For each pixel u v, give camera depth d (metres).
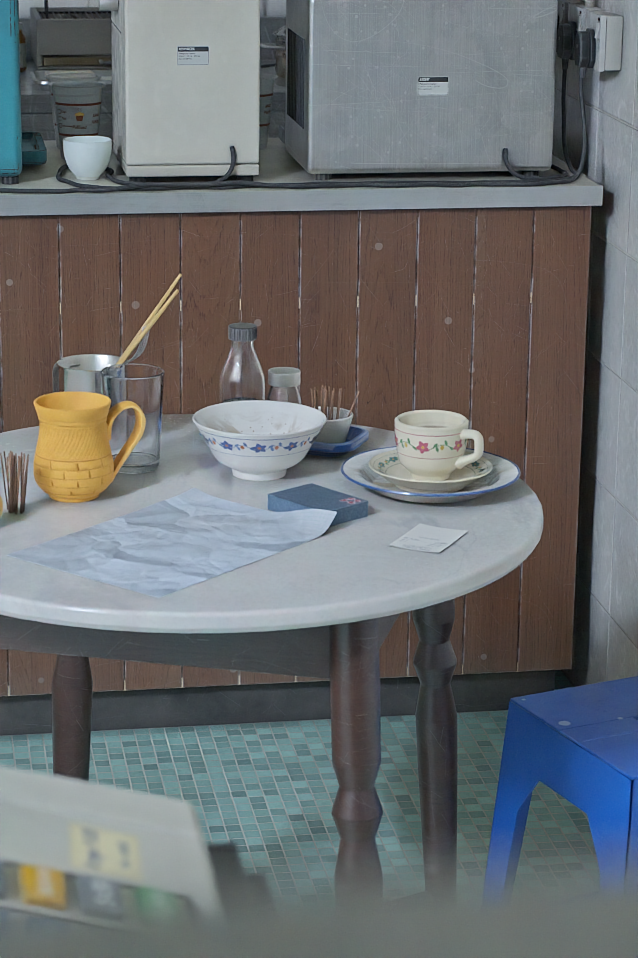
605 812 2.802
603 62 3.875
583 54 3.890
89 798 1.228
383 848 3.650
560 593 4.108
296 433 2.776
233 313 3.884
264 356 3.912
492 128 3.930
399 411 3.974
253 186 3.850
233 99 3.850
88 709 3.110
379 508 2.729
